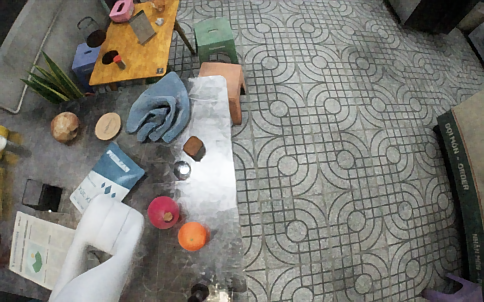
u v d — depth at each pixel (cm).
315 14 172.2
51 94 90.5
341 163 132.0
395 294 107.0
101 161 52.8
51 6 99.6
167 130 57.5
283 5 175.1
